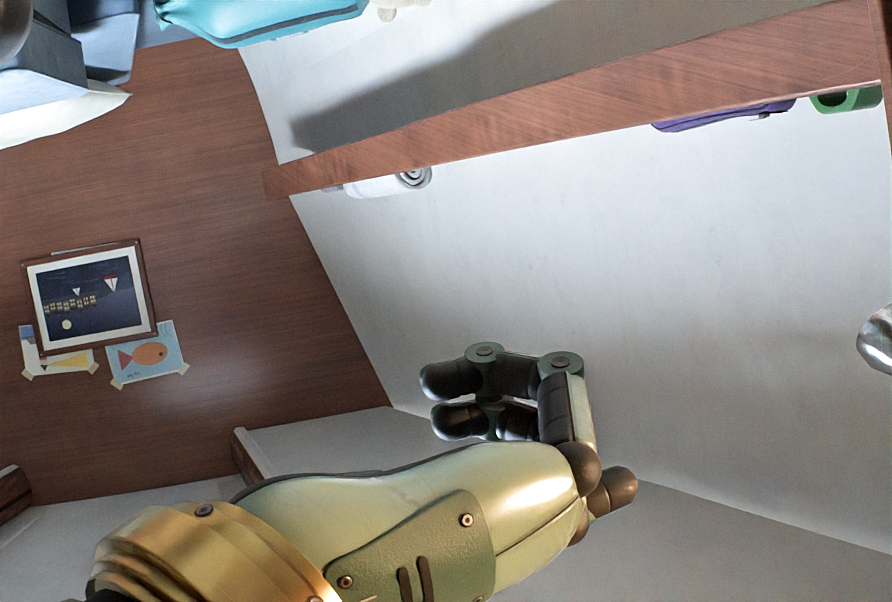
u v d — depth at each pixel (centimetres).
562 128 104.2
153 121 238.4
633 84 90.9
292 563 16.8
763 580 112.5
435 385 26.3
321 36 194.0
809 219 99.9
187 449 249.3
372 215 205.9
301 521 18.1
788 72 72.1
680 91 84.9
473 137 123.5
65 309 240.5
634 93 91.1
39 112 175.4
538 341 171.7
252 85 240.4
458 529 19.4
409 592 18.9
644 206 126.1
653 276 132.4
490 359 26.5
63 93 142.4
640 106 90.8
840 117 88.9
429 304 203.5
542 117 107.4
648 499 150.9
